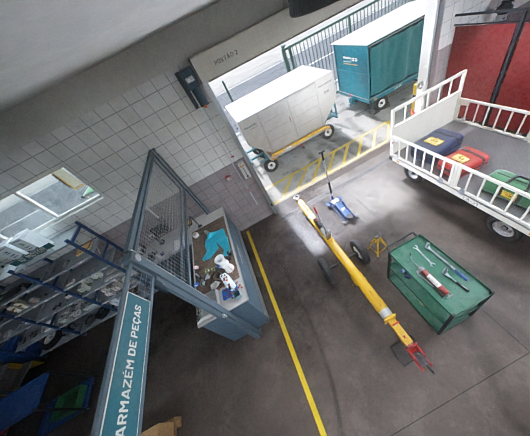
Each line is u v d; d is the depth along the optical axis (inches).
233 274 115.07
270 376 109.06
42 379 117.75
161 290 161.90
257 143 199.45
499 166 119.51
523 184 98.64
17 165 105.64
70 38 28.35
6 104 65.68
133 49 95.83
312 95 189.94
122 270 144.46
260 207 178.70
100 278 151.73
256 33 98.70
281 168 229.87
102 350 154.73
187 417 109.71
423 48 151.90
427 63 154.73
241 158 146.09
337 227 155.00
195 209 157.30
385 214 148.41
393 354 98.30
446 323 81.29
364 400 91.67
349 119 248.29
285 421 95.90
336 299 122.63
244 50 100.92
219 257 112.94
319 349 109.48
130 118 110.57
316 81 184.72
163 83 106.83
